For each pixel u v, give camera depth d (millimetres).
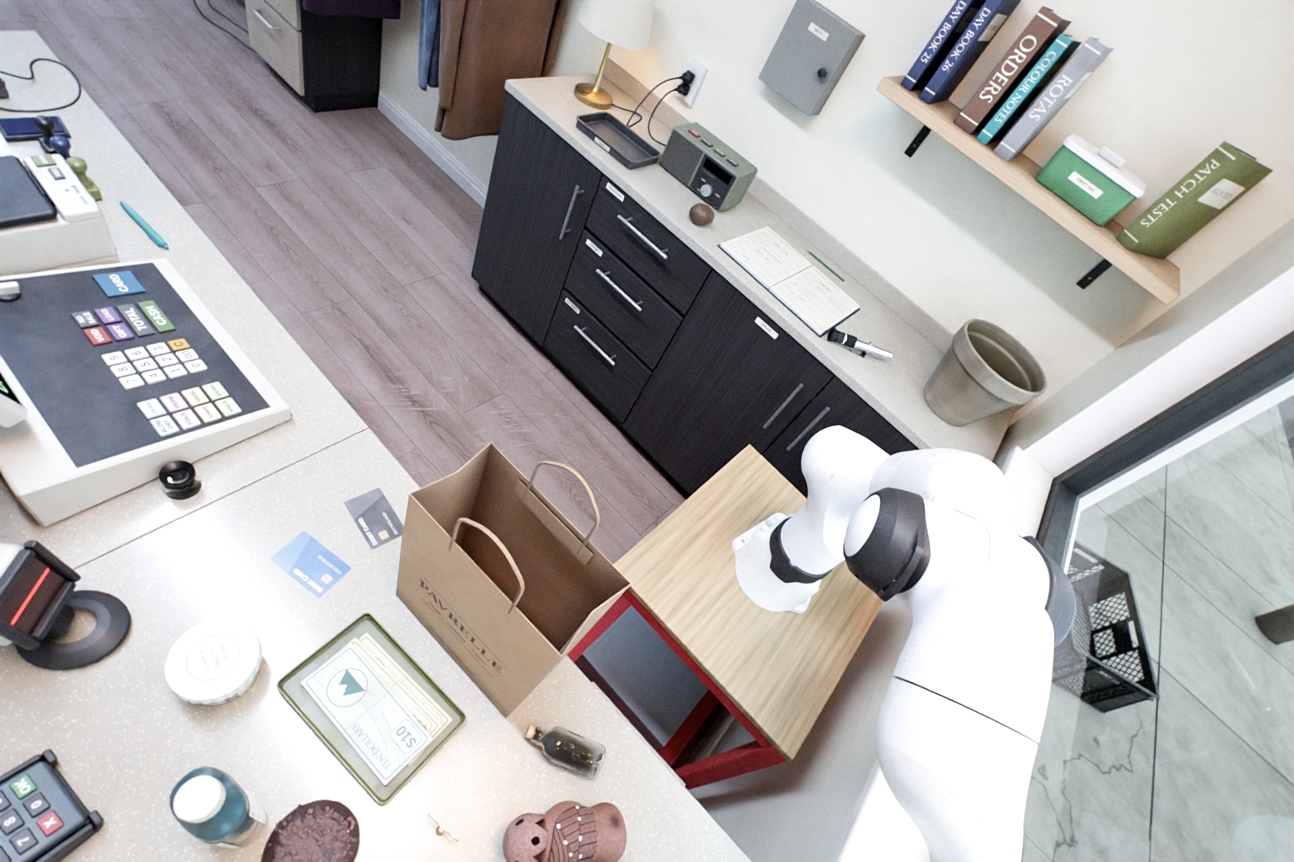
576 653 1562
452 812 660
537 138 1821
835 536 932
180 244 987
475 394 2139
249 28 2710
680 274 1706
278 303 2058
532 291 2164
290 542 769
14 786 513
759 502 1241
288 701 653
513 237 2099
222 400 798
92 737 584
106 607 637
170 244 980
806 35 1567
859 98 1614
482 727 724
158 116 2391
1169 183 1289
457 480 633
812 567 983
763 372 1673
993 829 402
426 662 745
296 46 2525
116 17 2680
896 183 1651
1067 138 1244
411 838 632
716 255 1612
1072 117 1346
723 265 1596
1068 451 1391
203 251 996
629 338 1953
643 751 776
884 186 1674
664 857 709
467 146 2718
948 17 1261
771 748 956
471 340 2288
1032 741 440
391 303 2250
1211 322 1125
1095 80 1293
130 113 2343
